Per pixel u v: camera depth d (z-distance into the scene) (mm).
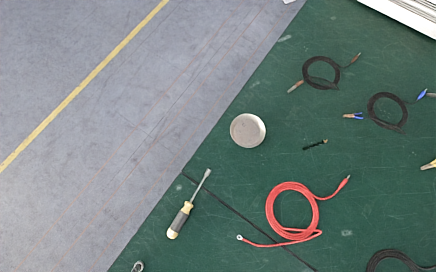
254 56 1641
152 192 1350
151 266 540
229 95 1545
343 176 609
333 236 564
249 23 1728
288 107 667
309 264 546
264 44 1672
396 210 585
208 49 1654
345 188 600
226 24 1723
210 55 1639
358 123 655
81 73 1583
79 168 1387
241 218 574
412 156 627
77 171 1381
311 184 602
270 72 702
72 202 1327
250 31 1706
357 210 583
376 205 588
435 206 589
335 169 614
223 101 1532
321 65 711
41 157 1404
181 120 1487
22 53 1625
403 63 717
